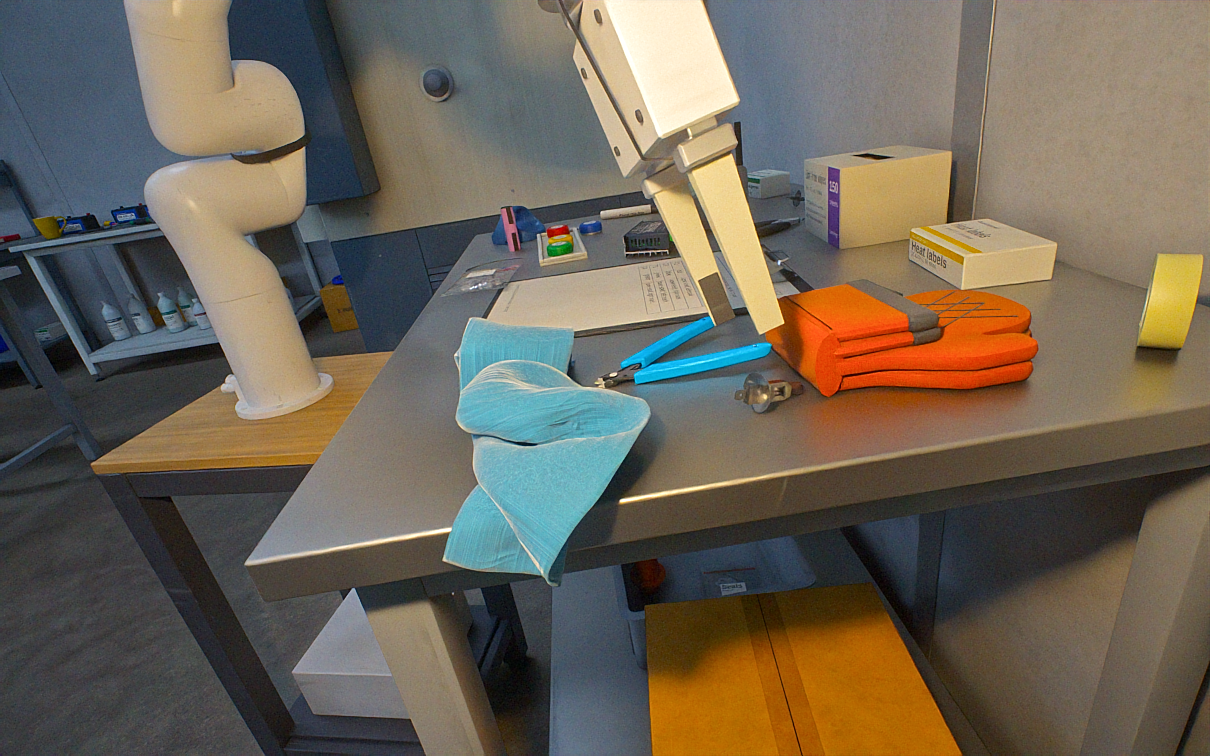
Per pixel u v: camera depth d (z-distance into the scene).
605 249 0.841
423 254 1.790
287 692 1.232
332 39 1.517
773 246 0.719
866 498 0.315
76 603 1.601
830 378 0.362
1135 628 0.448
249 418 0.789
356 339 3.416
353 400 0.799
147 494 0.750
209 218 0.694
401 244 1.773
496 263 0.863
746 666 0.691
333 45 1.517
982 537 0.748
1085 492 0.568
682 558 1.150
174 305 3.492
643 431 0.363
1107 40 0.469
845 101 0.915
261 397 0.790
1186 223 0.431
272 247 3.804
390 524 0.314
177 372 3.348
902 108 0.766
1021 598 0.691
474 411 0.339
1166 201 0.443
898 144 0.789
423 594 0.357
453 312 0.664
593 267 0.756
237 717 1.194
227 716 1.200
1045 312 0.434
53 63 3.322
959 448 0.306
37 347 2.199
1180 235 0.437
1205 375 0.328
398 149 1.669
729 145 0.289
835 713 0.625
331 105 1.471
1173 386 0.323
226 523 1.851
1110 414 0.309
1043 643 0.666
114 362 3.732
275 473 0.702
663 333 0.509
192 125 0.640
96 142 3.494
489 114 1.650
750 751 0.602
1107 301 0.435
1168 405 0.308
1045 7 0.521
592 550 0.353
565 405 0.337
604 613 1.060
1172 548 0.406
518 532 0.284
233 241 0.719
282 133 0.721
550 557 0.275
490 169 1.707
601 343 0.509
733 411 0.369
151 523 0.771
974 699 0.832
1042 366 0.364
